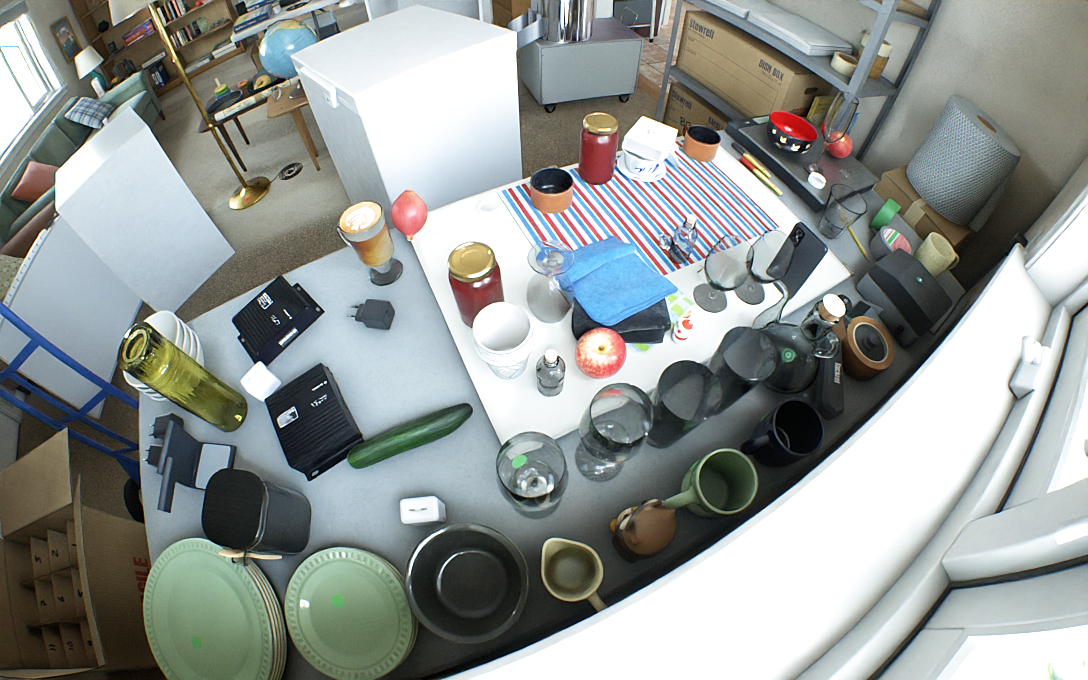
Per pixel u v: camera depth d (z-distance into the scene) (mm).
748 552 259
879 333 620
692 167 883
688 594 247
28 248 1256
